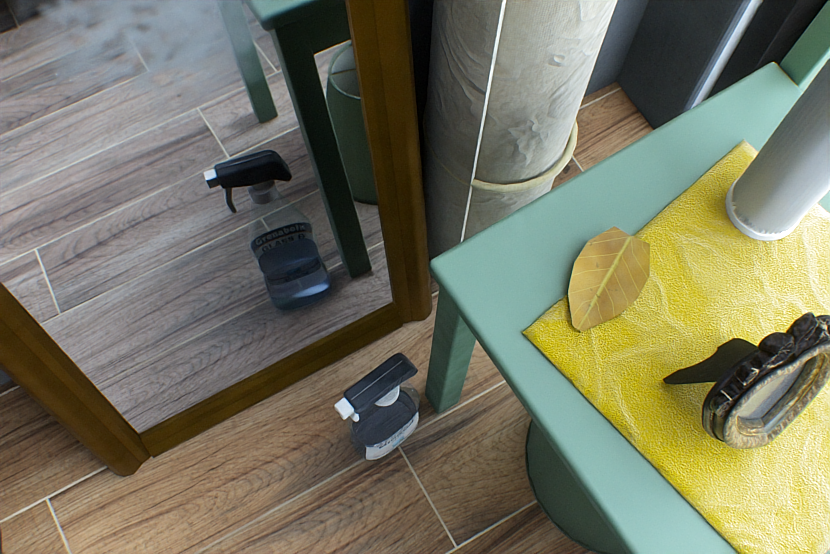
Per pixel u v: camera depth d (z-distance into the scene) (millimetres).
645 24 1245
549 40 774
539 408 733
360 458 1164
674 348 752
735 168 816
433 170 1052
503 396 1199
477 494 1152
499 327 757
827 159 669
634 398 735
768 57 1121
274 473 1154
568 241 788
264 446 1166
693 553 695
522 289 770
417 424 1182
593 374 742
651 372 744
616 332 755
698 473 714
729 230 793
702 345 753
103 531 1123
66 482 1143
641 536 698
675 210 799
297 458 1162
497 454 1171
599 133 1351
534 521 1142
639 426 727
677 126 834
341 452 1166
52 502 1134
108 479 1146
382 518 1138
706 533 701
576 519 1101
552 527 1139
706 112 840
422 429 1180
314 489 1149
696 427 728
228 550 1118
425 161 1079
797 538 698
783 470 717
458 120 908
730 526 700
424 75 1075
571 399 737
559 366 743
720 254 784
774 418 700
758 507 706
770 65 862
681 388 739
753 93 849
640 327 758
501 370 750
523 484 1158
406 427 1105
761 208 754
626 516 704
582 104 1368
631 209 801
